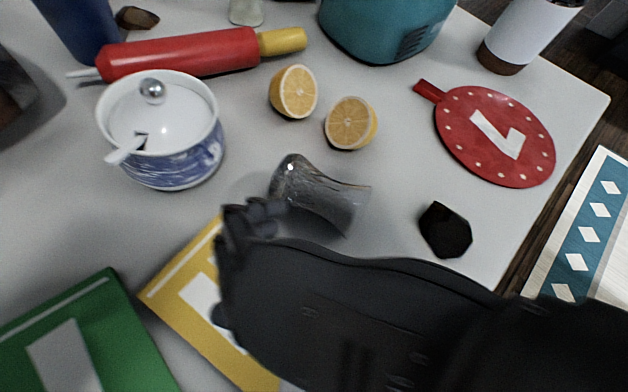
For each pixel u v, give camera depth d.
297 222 0.327
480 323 0.066
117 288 0.258
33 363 0.229
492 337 0.062
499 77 0.504
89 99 0.361
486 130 0.432
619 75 1.920
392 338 0.077
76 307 0.247
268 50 0.409
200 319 0.259
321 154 0.375
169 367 0.250
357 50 0.447
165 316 0.255
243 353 0.256
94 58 0.373
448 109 0.439
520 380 0.052
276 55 0.448
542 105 0.486
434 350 0.073
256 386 0.249
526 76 0.516
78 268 0.274
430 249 0.336
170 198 0.318
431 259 0.331
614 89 1.844
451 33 0.545
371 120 0.338
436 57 0.505
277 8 0.502
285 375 0.101
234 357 0.254
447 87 0.473
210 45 0.369
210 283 0.273
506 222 0.369
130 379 0.236
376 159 0.384
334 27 0.453
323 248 0.102
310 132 0.389
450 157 0.405
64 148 0.327
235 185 0.337
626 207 1.411
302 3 0.519
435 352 0.073
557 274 1.194
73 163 0.320
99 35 0.354
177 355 0.254
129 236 0.294
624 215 1.387
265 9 0.496
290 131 0.384
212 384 0.249
